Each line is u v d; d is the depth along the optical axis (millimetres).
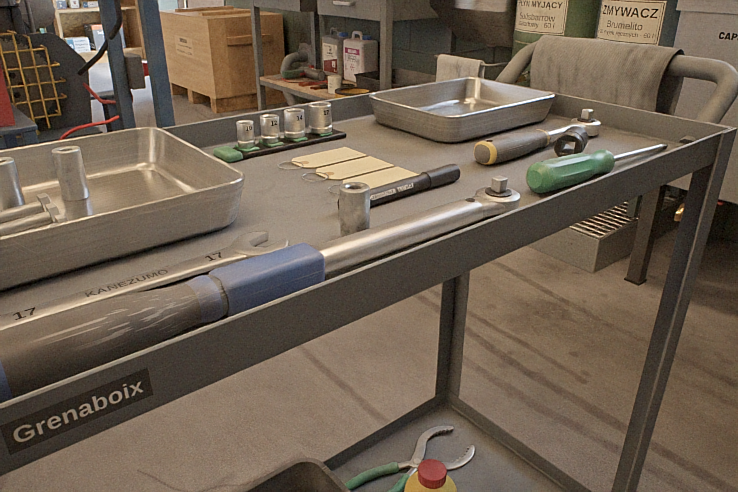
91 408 255
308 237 441
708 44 1562
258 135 679
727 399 1439
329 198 512
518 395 1454
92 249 388
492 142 584
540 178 505
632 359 1584
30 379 268
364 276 337
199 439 1319
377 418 1382
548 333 1694
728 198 1632
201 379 289
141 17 1481
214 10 4361
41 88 1809
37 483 1204
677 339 727
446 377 1114
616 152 635
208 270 388
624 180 498
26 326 277
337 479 848
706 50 1570
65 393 246
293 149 641
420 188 521
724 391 1466
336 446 1302
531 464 996
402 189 506
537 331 1703
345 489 832
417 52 3259
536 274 2009
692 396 1450
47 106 1862
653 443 1309
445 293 1020
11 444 238
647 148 618
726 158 623
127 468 1243
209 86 4021
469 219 445
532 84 864
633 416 813
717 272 2023
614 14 1949
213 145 648
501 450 1025
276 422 1369
